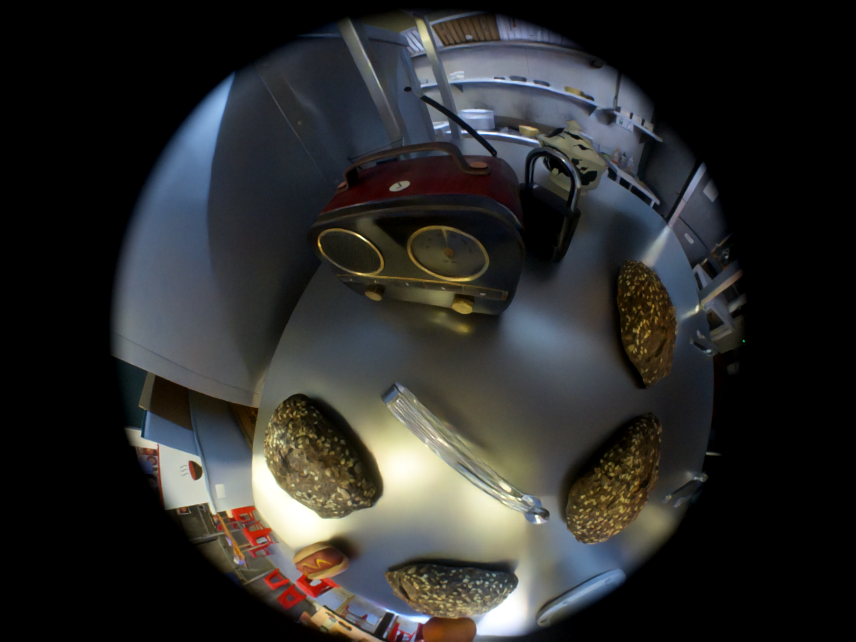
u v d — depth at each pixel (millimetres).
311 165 143
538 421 98
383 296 146
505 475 90
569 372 104
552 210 96
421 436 89
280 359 162
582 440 83
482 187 61
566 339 112
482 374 118
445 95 168
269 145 70
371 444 115
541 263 136
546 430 95
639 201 136
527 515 57
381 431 118
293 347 162
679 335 61
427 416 114
